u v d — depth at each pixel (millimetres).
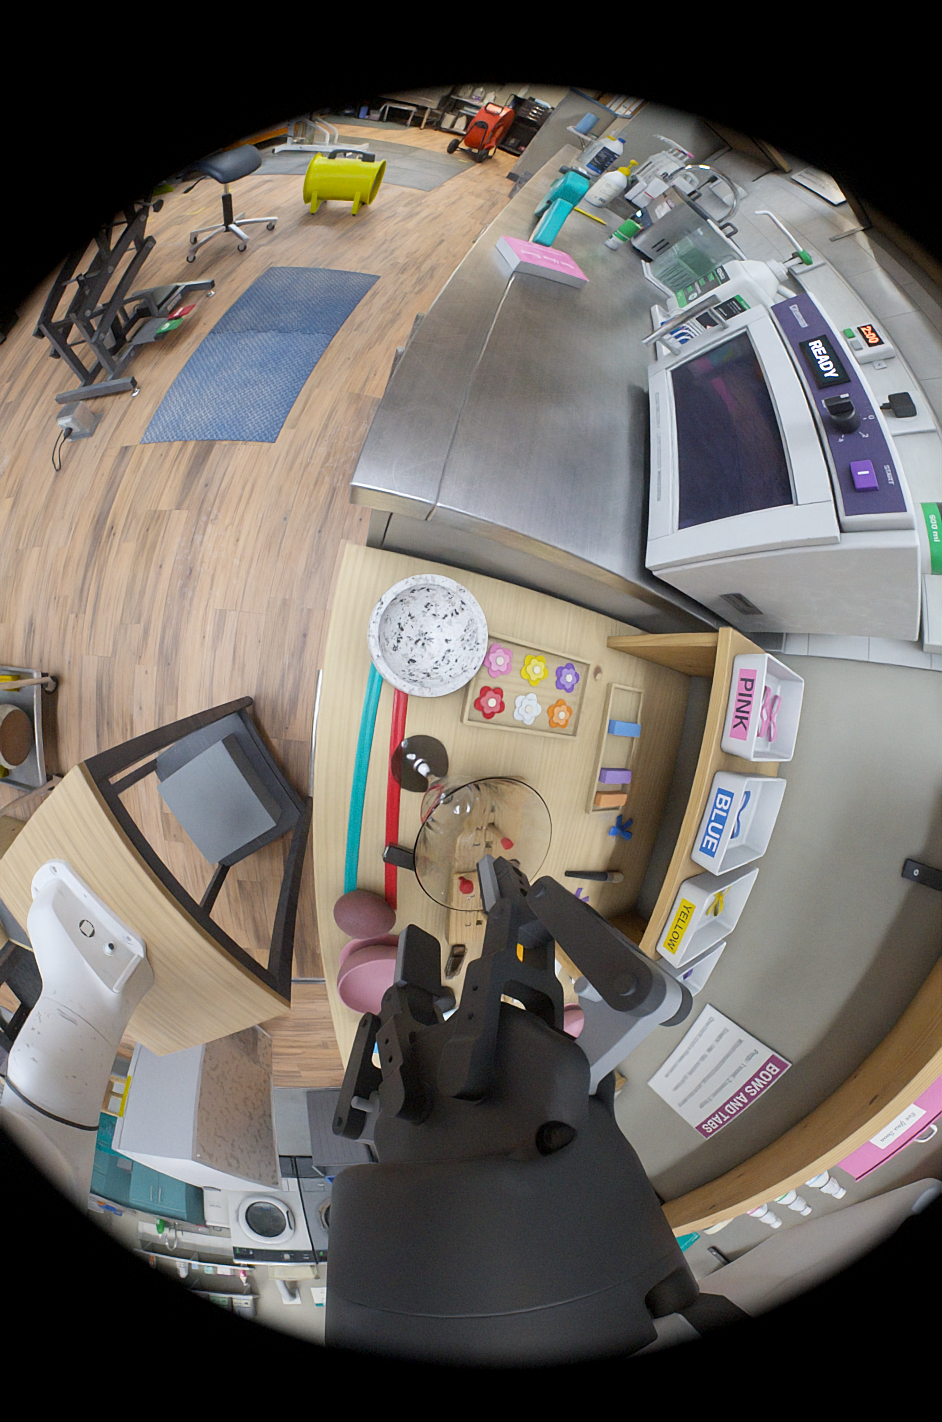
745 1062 302
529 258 165
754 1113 230
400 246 550
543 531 273
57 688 516
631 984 55
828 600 218
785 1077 228
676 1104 366
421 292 732
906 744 233
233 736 768
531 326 218
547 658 428
